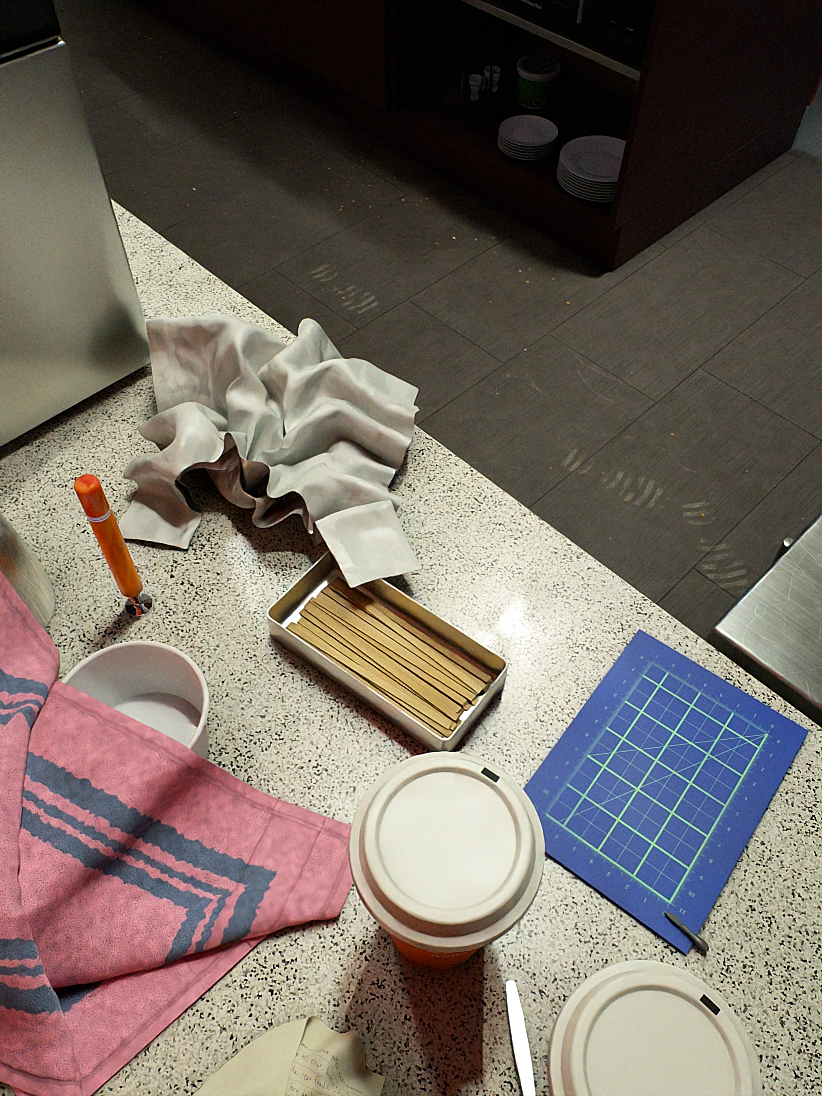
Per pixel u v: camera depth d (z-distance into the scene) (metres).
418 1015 0.505
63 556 0.688
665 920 0.535
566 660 0.642
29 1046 0.476
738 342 2.206
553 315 2.254
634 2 1.860
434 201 2.538
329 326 2.213
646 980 0.405
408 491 0.732
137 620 0.655
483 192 2.531
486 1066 0.491
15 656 0.585
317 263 2.360
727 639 0.657
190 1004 0.504
